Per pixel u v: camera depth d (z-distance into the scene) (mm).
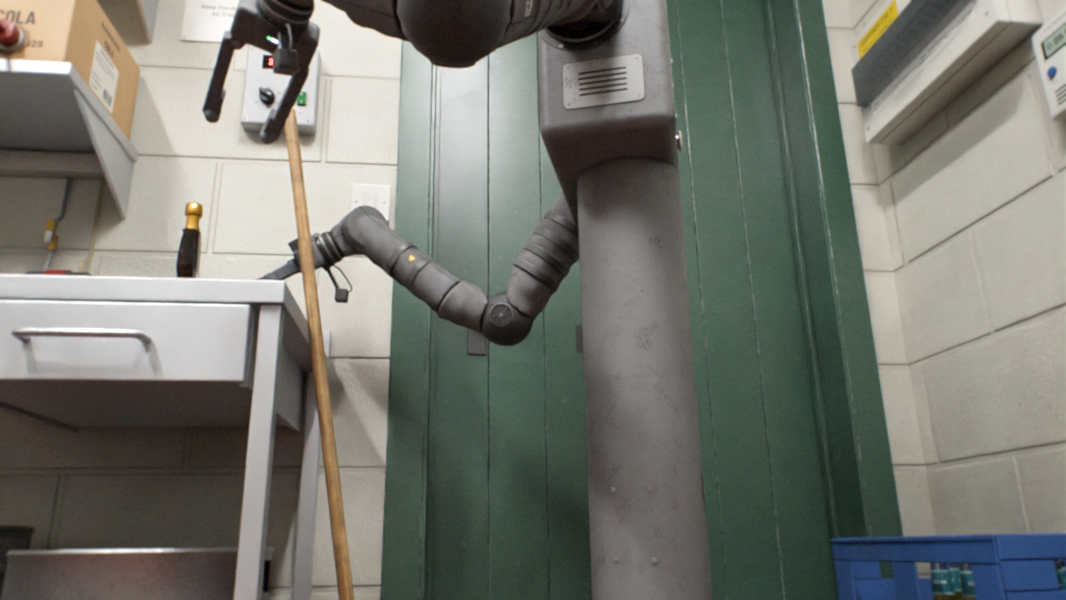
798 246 1913
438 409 1722
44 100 1443
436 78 1933
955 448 1587
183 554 1111
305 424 1514
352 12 705
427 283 1395
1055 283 1335
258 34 928
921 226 1712
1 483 1463
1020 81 1425
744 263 1914
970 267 1552
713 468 1754
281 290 1122
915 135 1739
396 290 1643
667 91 982
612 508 940
